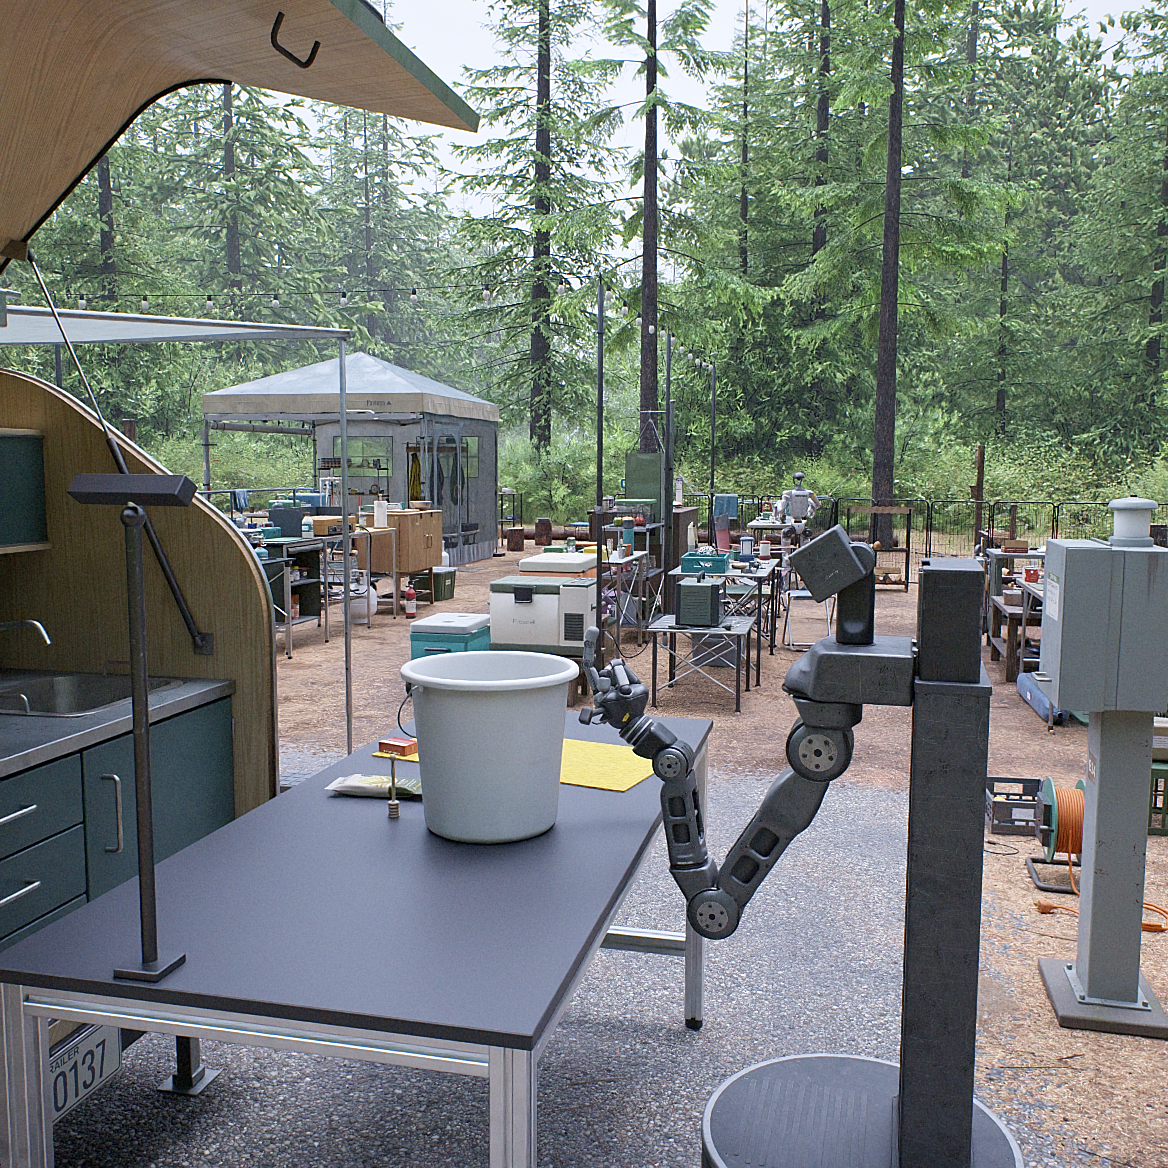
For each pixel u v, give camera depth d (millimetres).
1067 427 23160
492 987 1316
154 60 2242
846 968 3090
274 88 2305
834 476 20841
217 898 1583
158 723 2248
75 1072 1884
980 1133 1905
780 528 12533
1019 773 5064
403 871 1690
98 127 2360
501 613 6501
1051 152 29950
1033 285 34243
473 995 1296
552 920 1510
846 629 1792
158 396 25978
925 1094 1745
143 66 2260
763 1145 1864
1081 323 23063
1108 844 2791
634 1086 2498
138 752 1322
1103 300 23236
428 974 1349
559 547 7711
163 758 2264
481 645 6788
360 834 1858
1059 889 3645
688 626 6374
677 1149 2270
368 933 1466
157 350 27189
